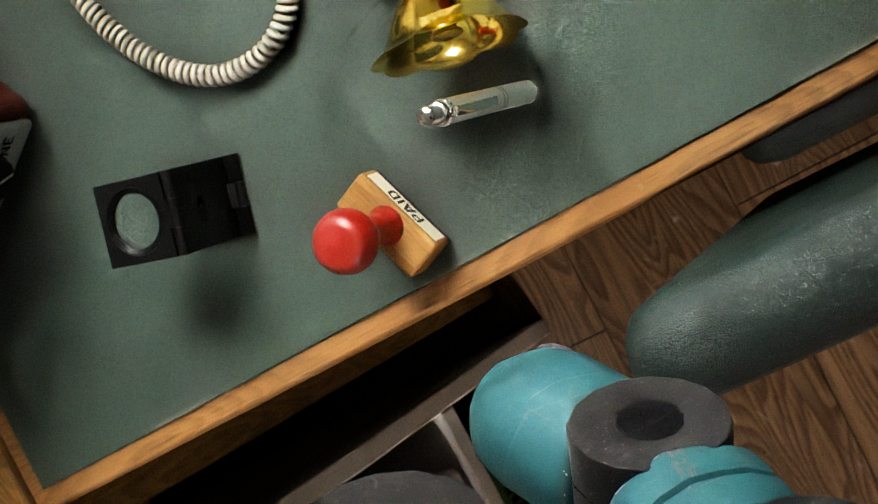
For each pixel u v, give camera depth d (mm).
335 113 679
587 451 248
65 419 789
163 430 762
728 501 228
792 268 463
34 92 754
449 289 672
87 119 742
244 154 705
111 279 755
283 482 1096
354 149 678
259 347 723
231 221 702
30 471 810
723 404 256
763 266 470
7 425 811
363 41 665
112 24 713
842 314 458
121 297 755
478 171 653
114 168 741
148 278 744
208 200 687
